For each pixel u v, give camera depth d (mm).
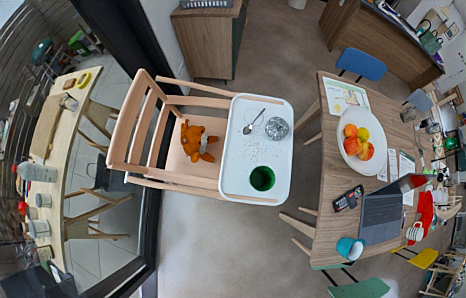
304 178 1262
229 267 1088
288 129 522
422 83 1268
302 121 1004
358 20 1138
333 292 445
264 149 534
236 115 562
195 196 1224
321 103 597
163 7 625
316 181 1256
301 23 1772
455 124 1584
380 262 1020
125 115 378
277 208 1207
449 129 1500
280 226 1172
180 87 1242
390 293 853
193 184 515
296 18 1803
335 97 596
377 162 472
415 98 703
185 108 1398
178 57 1044
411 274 873
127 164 412
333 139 557
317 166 1286
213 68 1232
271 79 1482
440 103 1496
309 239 1139
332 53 1631
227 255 1114
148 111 498
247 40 1622
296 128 1120
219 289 1032
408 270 910
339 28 1285
